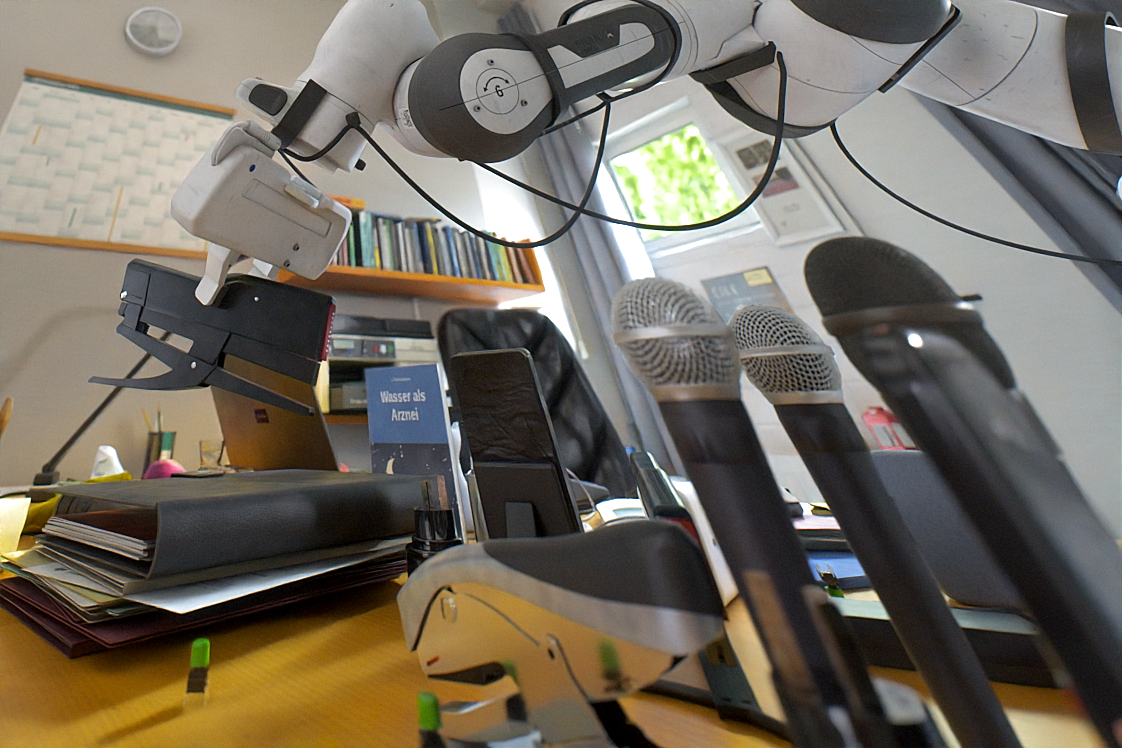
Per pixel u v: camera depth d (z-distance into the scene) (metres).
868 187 1.958
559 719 0.196
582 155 2.963
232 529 0.351
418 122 0.382
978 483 0.108
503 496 0.410
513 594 0.221
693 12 0.473
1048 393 1.495
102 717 0.244
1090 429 1.422
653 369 0.217
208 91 2.199
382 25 0.447
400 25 0.453
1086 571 0.098
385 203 2.216
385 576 0.415
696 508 0.406
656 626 0.183
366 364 1.613
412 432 0.624
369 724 0.235
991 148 1.650
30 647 0.322
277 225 0.407
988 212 1.681
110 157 1.845
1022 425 0.126
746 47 0.483
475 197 2.451
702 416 0.202
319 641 0.326
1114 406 1.399
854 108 2.056
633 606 0.190
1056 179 1.459
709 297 2.329
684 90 2.683
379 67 0.436
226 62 2.338
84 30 2.133
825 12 0.426
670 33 0.431
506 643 0.219
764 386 0.283
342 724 0.236
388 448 0.631
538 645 0.210
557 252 2.814
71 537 0.413
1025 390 1.531
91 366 1.455
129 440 1.390
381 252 1.801
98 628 0.312
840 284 0.226
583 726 0.190
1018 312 1.578
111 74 2.058
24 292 1.498
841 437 0.257
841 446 0.255
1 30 1.980
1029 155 1.514
